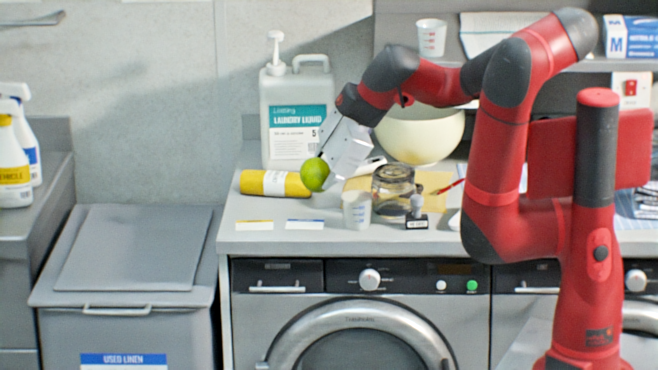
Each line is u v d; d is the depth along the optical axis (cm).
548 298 348.6
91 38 391.4
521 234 296.3
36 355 365.7
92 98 397.7
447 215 352.1
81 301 345.8
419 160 374.7
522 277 346.4
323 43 389.4
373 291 349.2
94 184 407.0
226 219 352.1
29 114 400.1
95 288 349.6
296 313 352.7
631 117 293.3
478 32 367.1
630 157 296.3
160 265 360.0
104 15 388.9
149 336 349.4
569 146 291.7
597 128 286.0
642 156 297.1
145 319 347.7
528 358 318.2
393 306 349.3
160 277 354.1
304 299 351.2
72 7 388.4
